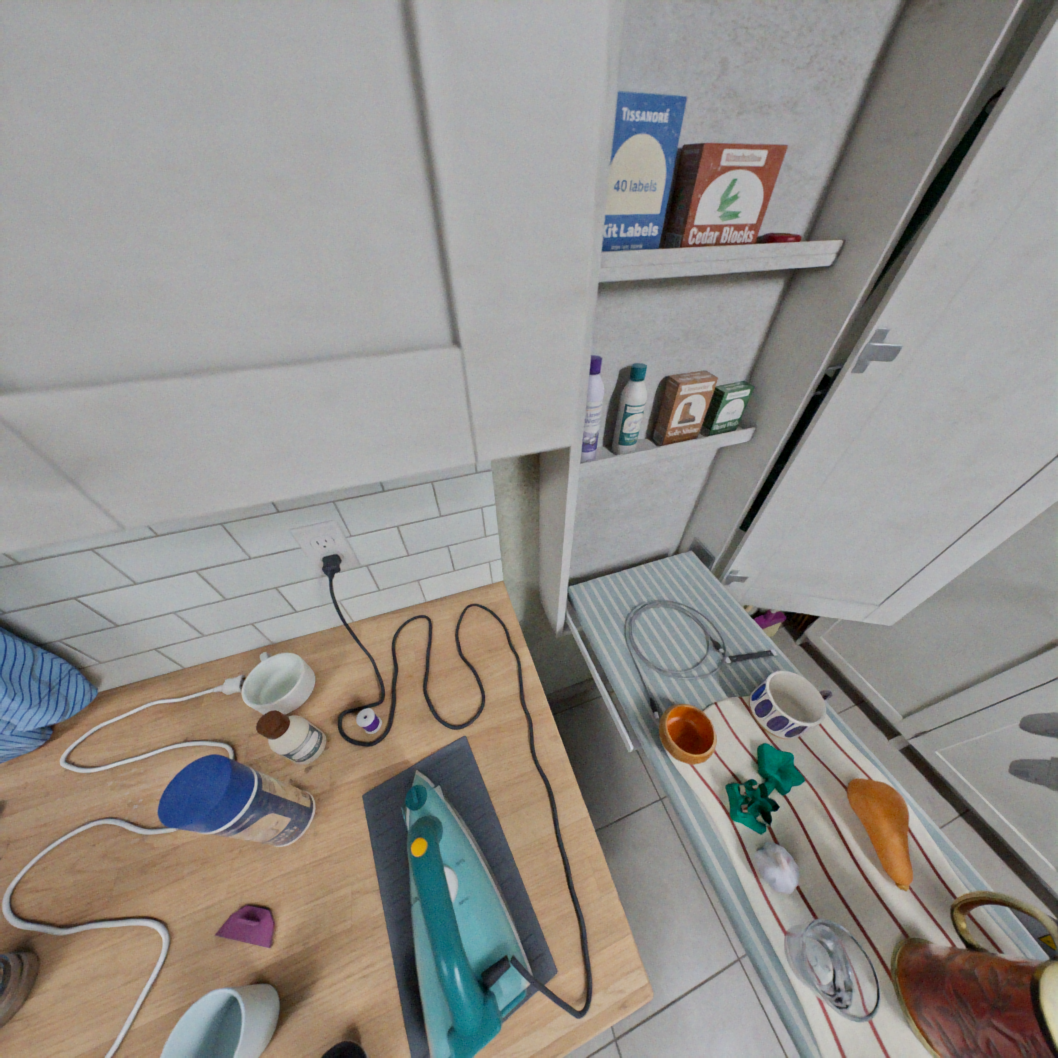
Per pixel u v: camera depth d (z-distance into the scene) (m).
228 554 0.564
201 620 0.630
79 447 0.157
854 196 0.473
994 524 0.663
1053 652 0.960
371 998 0.417
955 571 0.752
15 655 0.489
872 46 0.409
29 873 0.490
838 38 0.394
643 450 0.633
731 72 0.383
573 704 1.538
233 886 0.482
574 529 0.804
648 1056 0.924
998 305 0.458
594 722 1.488
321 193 0.137
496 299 0.173
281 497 0.203
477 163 0.140
